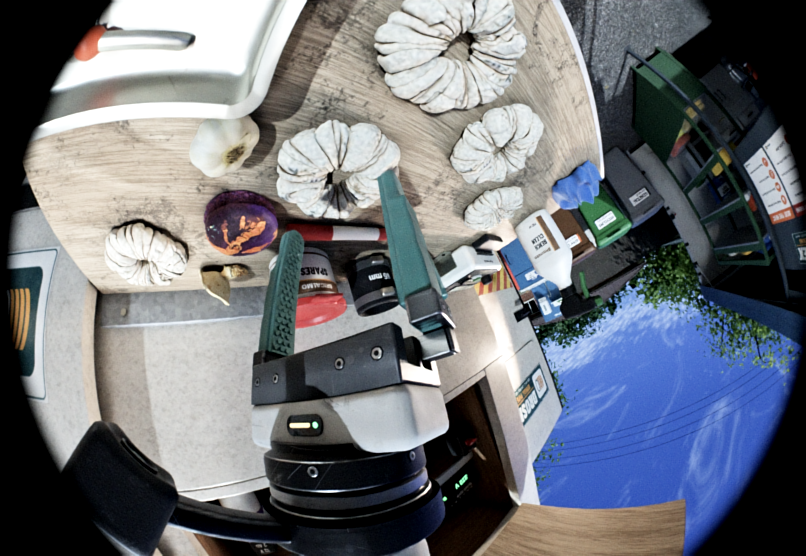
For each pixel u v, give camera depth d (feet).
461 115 0.578
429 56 0.323
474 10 0.243
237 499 0.699
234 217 0.507
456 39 0.346
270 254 0.875
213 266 0.761
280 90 0.345
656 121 2.964
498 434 1.772
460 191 0.964
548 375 3.967
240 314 0.950
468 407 2.094
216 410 0.689
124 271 0.396
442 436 2.350
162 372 0.587
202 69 0.202
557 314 9.063
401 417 0.179
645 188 4.858
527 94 0.535
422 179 0.812
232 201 0.506
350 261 1.218
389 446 0.169
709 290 3.443
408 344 0.275
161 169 0.324
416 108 0.519
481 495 1.873
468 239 1.523
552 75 0.464
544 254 1.417
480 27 0.282
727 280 3.060
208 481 0.474
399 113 0.520
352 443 0.180
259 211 0.556
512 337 3.750
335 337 1.268
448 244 1.483
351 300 1.413
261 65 0.216
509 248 9.338
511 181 1.009
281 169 0.496
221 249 0.558
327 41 0.286
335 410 0.205
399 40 0.284
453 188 0.927
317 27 0.249
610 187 6.349
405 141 0.620
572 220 7.214
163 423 0.479
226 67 0.231
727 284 3.023
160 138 0.262
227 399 0.749
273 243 0.820
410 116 0.539
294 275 0.484
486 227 1.233
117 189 0.256
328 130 0.447
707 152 2.811
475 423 2.022
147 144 0.247
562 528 0.867
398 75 0.369
